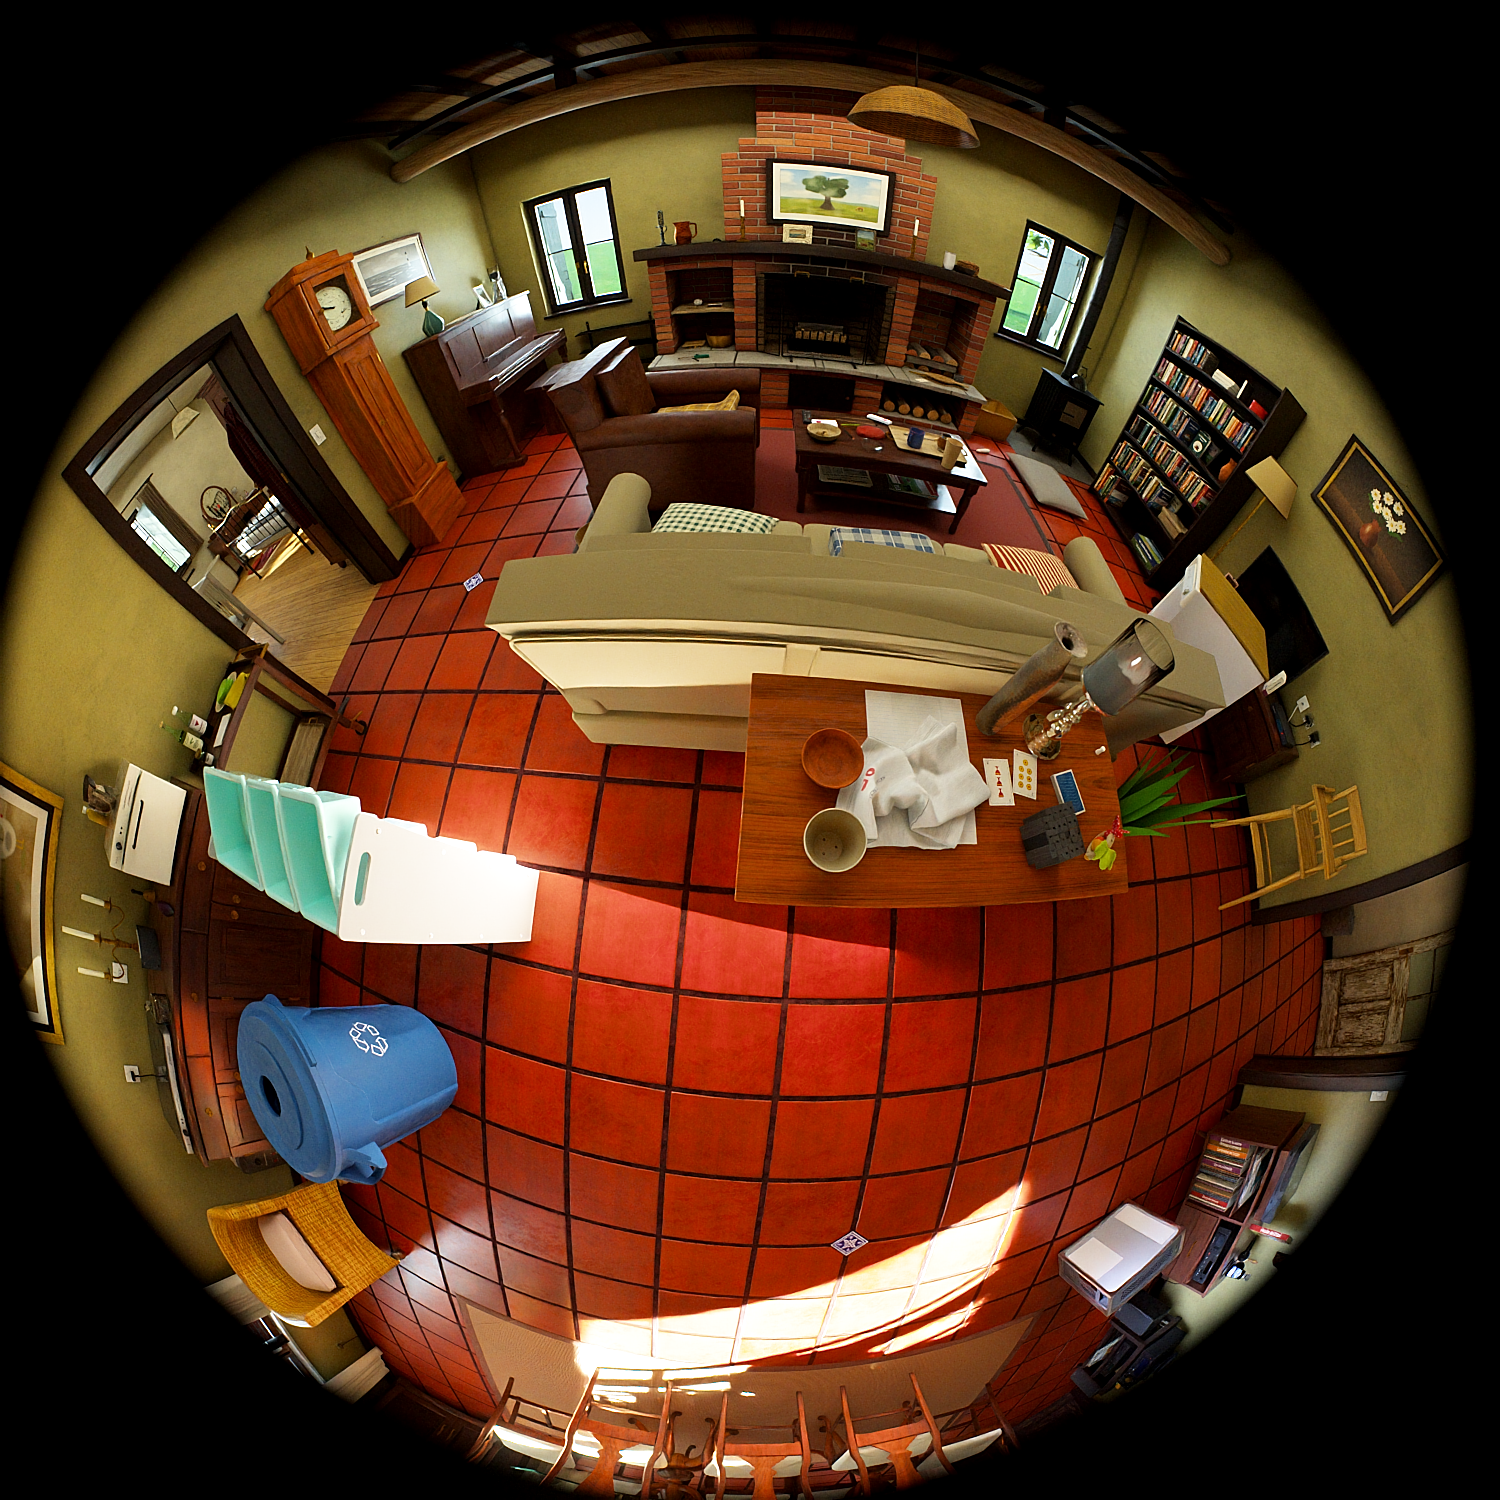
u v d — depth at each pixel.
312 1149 0.392
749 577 0.752
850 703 0.787
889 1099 1.082
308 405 0.912
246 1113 0.472
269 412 0.710
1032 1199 0.794
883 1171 0.966
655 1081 1.142
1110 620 0.712
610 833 1.462
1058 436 2.278
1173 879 1.254
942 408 2.440
